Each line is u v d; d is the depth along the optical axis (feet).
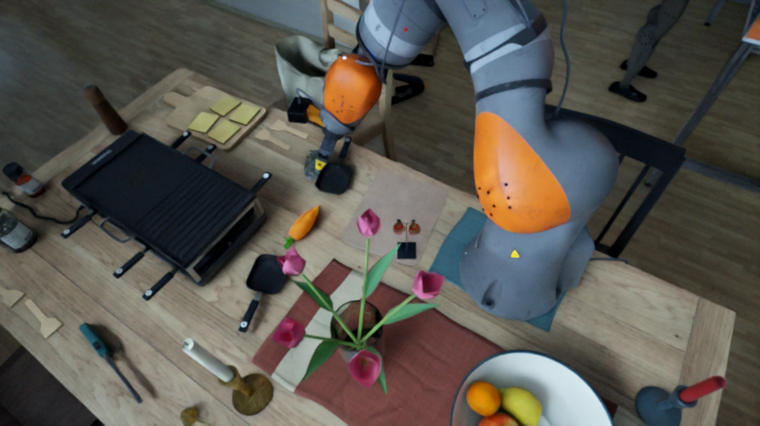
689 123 5.689
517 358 2.762
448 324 3.131
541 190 2.119
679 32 9.062
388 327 3.141
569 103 7.949
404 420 2.775
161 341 3.163
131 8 10.709
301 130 4.391
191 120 4.472
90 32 10.155
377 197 3.830
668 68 8.398
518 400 2.598
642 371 2.883
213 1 10.463
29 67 9.445
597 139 2.197
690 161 6.101
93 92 4.073
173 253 3.167
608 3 9.825
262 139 4.325
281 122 4.455
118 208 3.438
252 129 4.414
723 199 6.551
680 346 2.965
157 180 3.593
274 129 4.416
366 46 2.799
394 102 8.120
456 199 3.790
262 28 9.893
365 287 2.488
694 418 2.704
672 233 6.249
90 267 3.562
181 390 2.953
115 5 10.835
